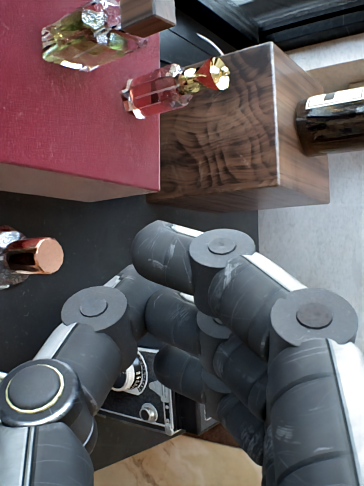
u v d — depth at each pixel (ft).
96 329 0.535
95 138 1.221
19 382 0.456
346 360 0.342
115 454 1.682
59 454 0.403
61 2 1.121
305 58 2.486
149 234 0.522
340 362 0.340
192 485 2.890
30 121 1.051
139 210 1.845
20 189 1.327
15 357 1.363
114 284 0.606
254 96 1.577
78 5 1.170
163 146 1.820
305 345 0.358
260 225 3.852
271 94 1.537
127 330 0.569
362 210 3.331
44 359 0.495
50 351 0.511
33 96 1.058
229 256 0.470
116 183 1.289
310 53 2.467
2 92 0.987
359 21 2.160
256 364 0.479
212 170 1.678
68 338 0.522
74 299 0.583
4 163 1.002
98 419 1.624
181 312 0.562
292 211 3.680
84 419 0.476
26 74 1.040
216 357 0.519
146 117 1.391
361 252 3.330
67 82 1.143
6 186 1.272
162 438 1.908
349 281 3.381
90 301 0.574
